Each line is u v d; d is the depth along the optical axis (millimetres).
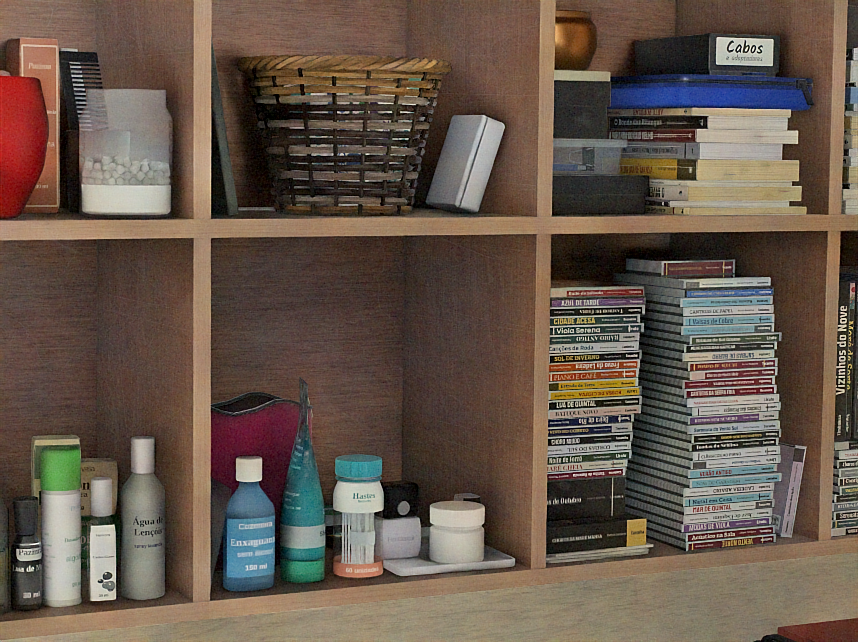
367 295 2358
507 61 2125
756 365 2241
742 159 2209
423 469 2343
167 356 1989
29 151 1851
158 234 1890
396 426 2391
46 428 2196
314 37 2298
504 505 2161
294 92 2005
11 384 2173
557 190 2144
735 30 2400
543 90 2066
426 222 2017
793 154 2302
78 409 2210
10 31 2139
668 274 2258
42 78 1995
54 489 1904
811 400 2285
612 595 2557
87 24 2176
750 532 2253
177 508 1975
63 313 2193
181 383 1953
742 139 2202
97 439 2222
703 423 2218
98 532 1912
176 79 1939
